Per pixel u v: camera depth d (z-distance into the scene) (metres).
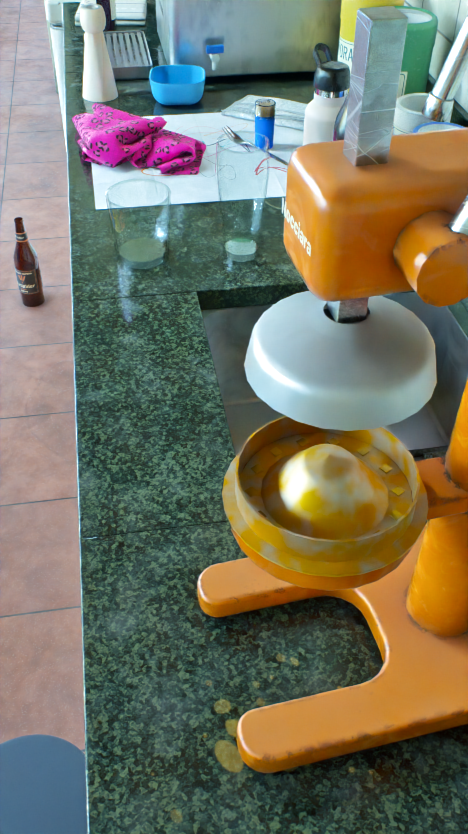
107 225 1.146
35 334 2.477
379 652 0.639
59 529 1.902
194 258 1.082
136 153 1.276
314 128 1.167
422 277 0.347
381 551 0.474
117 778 0.563
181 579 0.690
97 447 0.809
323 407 0.401
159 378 0.892
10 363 2.369
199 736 0.586
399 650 0.606
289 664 0.630
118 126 1.276
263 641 0.645
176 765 0.570
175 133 1.380
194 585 0.685
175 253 1.091
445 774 0.568
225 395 1.143
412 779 0.565
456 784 0.563
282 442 0.543
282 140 1.366
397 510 0.499
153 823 0.541
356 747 0.563
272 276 1.050
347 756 0.576
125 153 1.258
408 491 0.510
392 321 0.424
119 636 0.648
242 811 0.548
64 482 2.015
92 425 0.833
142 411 0.850
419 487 0.488
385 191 0.349
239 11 1.484
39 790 1.195
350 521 0.484
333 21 1.523
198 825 0.541
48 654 1.656
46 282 2.696
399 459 0.523
